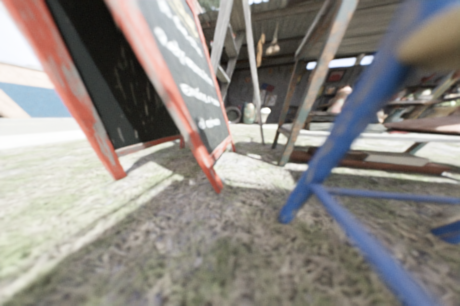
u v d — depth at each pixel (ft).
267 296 0.543
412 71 0.289
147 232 0.833
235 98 17.722
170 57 0.790
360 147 3.174
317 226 0.892
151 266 0.646
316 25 1.251
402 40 0.271
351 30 1.317
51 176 1.544
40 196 1.178
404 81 0.303
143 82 1.300
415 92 11.995
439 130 1.343
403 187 1.396
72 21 0.720
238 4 2.084
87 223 0.891
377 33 1.370
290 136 1.546
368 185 1.421
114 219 0.917
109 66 0.970
